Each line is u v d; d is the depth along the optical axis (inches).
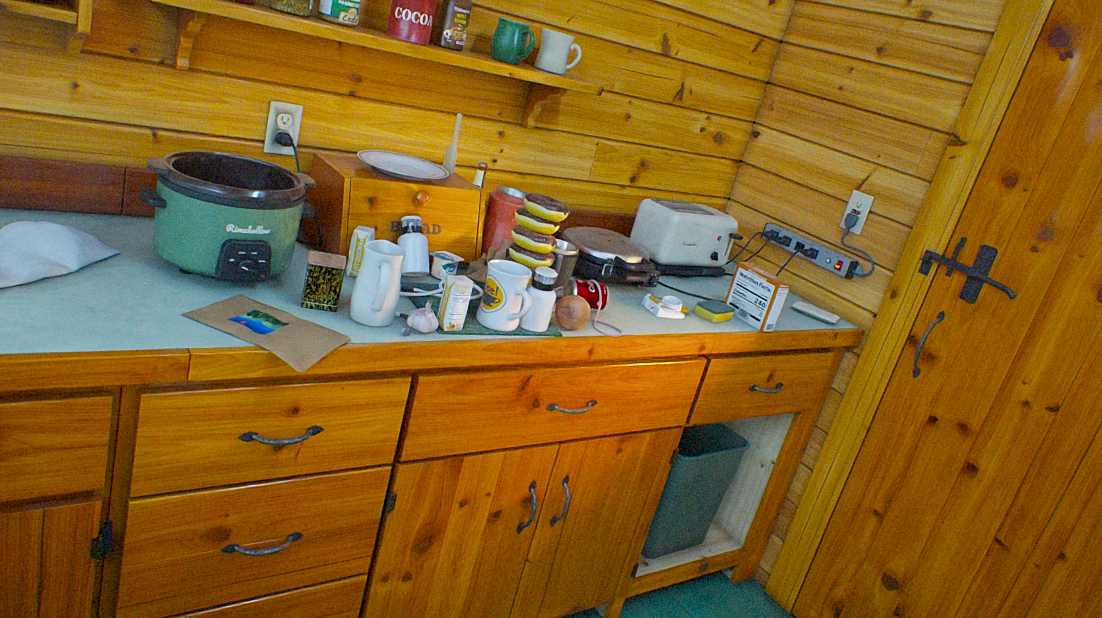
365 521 61.53
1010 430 78.36
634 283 84.23
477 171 77.32
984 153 80.57
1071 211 74.45
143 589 53.15
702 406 80.33
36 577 48.75
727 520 102.03
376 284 56.80
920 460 85.35
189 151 60.78
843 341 89.40
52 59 59.42
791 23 99.78
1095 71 73.12
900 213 88.24
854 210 92.26
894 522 87.57
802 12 98.54
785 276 99.96
